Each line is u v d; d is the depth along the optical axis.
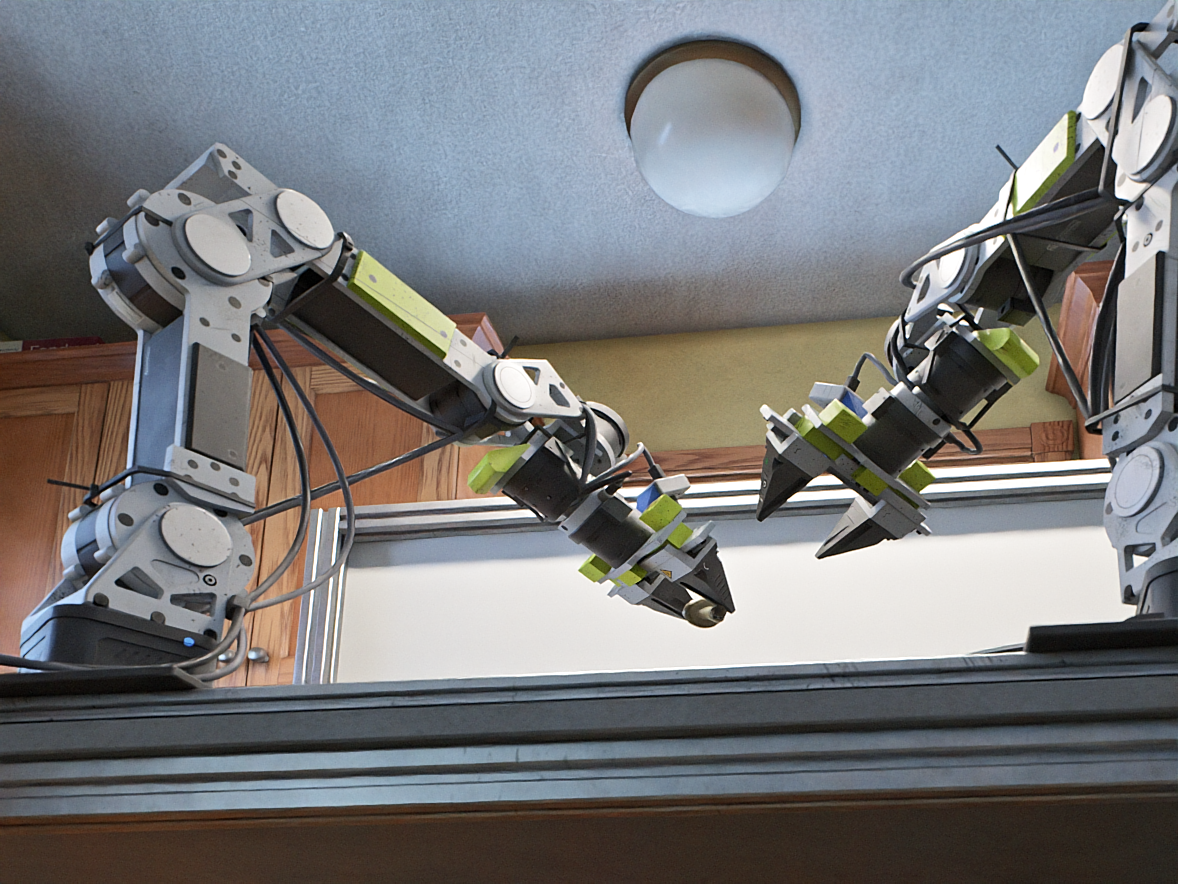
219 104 1.897
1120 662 0.490
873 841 0.719
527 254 2.242
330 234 0.772
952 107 1.908
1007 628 1.445
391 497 2.100
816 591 1.488
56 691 0.543
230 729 0.518
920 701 0.483
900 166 2.030
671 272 2.292
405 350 0.846
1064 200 0.664
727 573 1.509
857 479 0.932
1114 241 2.212
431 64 1.824
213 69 1.832
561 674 0.518
